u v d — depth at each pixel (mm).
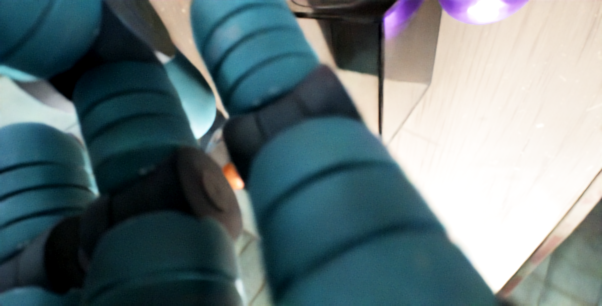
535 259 488
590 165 168
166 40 83
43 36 54
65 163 81
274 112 55
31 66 58
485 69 171
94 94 66
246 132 55
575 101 152
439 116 211
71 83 70
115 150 62
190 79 92
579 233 878
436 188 264
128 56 70
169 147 65
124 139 62
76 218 75
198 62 375
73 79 69
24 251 66
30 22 51
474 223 264
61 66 61
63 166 79
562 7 129
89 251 59
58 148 81
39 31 53
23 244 67
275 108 55
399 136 248
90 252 59
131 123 64
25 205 69
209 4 63
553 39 140
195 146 75
